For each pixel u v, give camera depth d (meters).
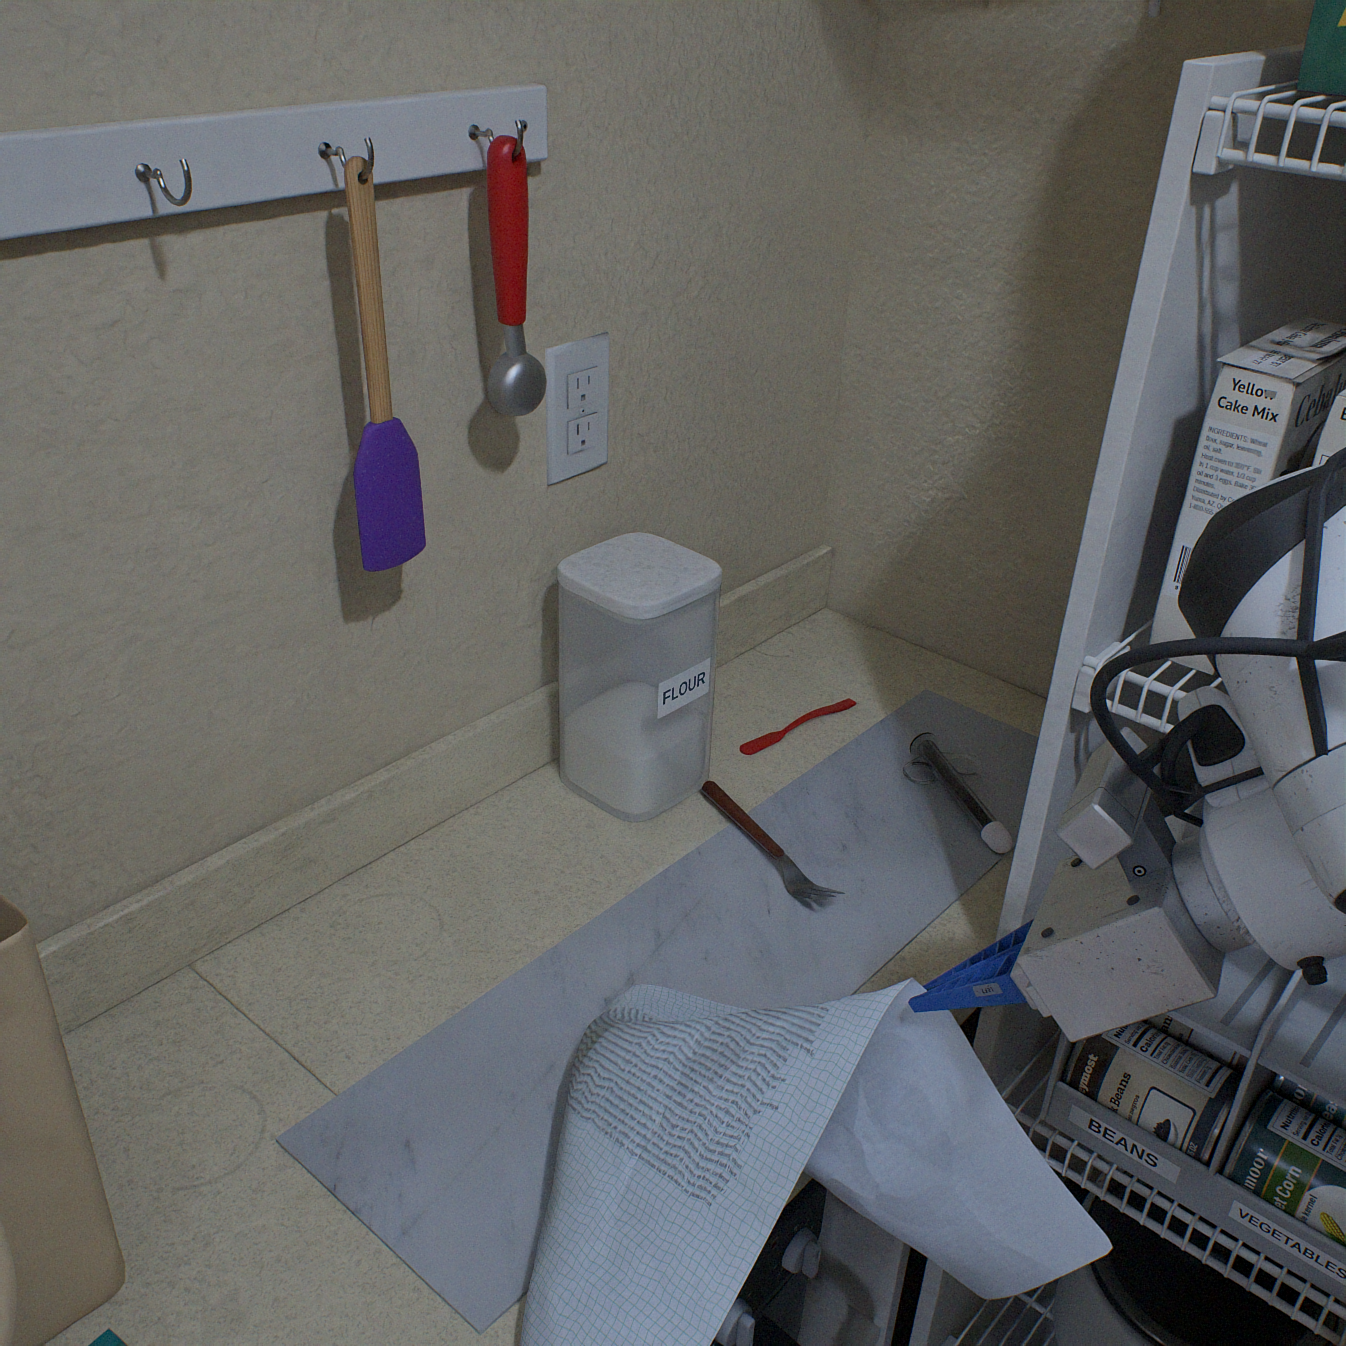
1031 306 1.209
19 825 0.843
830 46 1.169
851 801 1.177
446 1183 0.817
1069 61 1.107
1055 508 1.268
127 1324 0.734
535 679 1.180
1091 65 1.097
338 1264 0.770
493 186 0.879
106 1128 0.846
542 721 1.184
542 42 0.929
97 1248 0.721
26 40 0.680
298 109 0.791
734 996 0.964
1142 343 0.744
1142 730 1.013
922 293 1.278
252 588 0.912
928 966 1.005
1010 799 1.189
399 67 0.850
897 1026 0.737
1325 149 0.843
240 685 0.935
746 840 1.123
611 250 1.056
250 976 0.967
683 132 1.069
